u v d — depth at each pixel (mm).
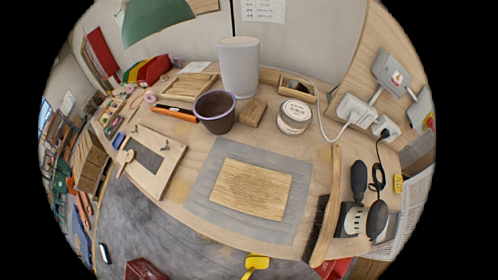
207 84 482
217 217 253
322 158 310
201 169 323
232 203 260
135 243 675
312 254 142
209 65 645
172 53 707
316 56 438
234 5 343
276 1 272
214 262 668
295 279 478
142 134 386
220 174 299
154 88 588
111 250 487
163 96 499
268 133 369
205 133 385
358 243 139
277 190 267
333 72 457
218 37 537
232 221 247
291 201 259
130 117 468
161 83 606
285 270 566
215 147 352
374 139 314
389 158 252
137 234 746
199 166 329
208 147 359
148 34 108
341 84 259
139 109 501
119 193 988
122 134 401
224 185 284
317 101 426
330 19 236
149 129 395
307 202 254
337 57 377
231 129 386
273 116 402
